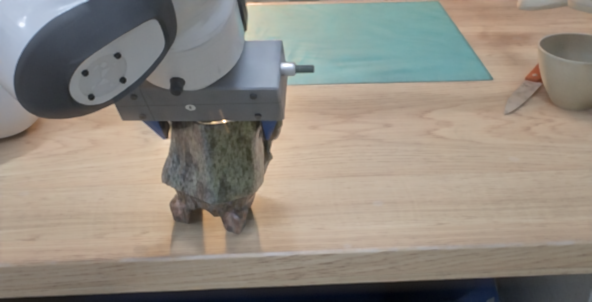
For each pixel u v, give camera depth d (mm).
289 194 845
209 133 725
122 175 877
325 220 804
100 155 915
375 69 1124
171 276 759
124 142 942
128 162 902
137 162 902
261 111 683
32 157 911
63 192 847
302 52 1177
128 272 754
